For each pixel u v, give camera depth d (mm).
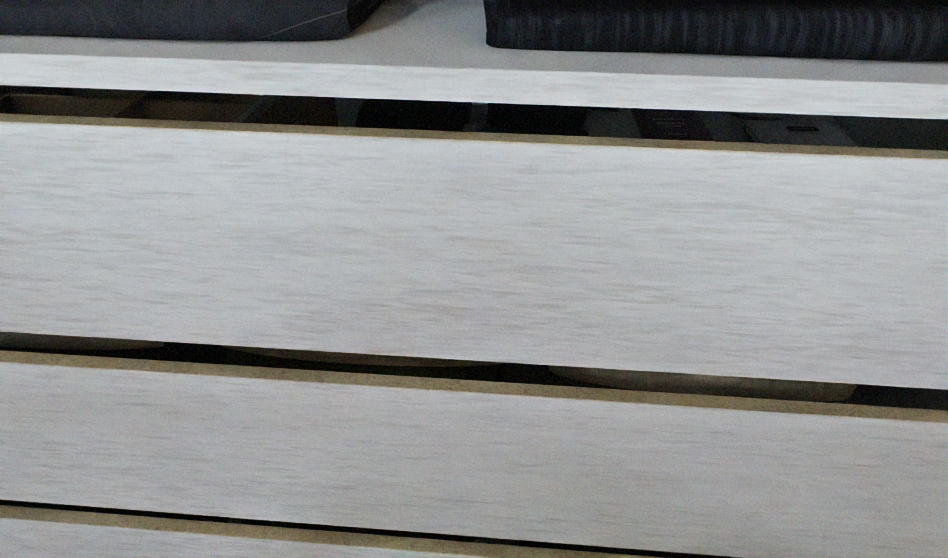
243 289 467
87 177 431
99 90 676
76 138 417
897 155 384
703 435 503
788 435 496
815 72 367
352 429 530
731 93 363
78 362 526
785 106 364
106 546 640
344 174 414
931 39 369
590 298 447
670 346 462
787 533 552
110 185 432
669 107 370
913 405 607
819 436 494
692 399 497
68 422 553
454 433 523
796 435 495
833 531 546
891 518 533
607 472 532
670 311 447
